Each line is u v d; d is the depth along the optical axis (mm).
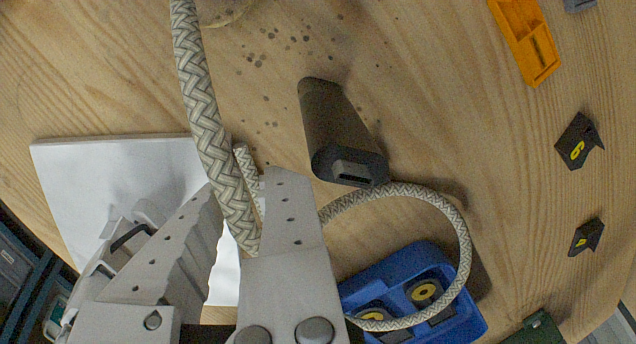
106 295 68
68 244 232
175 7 99
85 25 160
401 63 200
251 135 215
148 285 71
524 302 381
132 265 78
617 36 193
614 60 206
